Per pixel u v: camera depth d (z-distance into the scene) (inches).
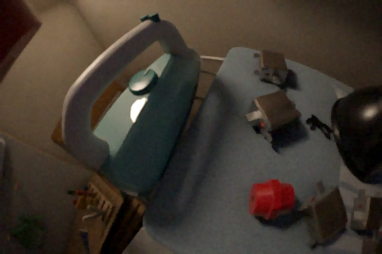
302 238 3.63
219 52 14.29
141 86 6.14
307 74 7.50
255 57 8.51
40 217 13.73
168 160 7.42
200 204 5.65
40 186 15.20
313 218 3.35
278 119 5.45
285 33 8.38
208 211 5.43
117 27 16.02
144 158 5.71
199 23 11.81
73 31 15.15
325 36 6.11
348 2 2.61
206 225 5.14
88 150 4.23
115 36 18.15
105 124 5.98
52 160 17.90
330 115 5.81
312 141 5.58
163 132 6.46
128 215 35.31
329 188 3.77
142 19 5.07
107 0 11.35
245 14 8.86
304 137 5.81
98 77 3.88
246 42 11.47
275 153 5.91
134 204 36.77
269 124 5.48
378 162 2.37
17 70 8.75
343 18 3.84
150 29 4.97
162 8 11.36
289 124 5.82
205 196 5.78
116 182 4.82
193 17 11.36
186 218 5.45
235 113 7.33
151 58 20.49
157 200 6.08
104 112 27.64
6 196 7.62
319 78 7.12
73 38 15.85
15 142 10.31
